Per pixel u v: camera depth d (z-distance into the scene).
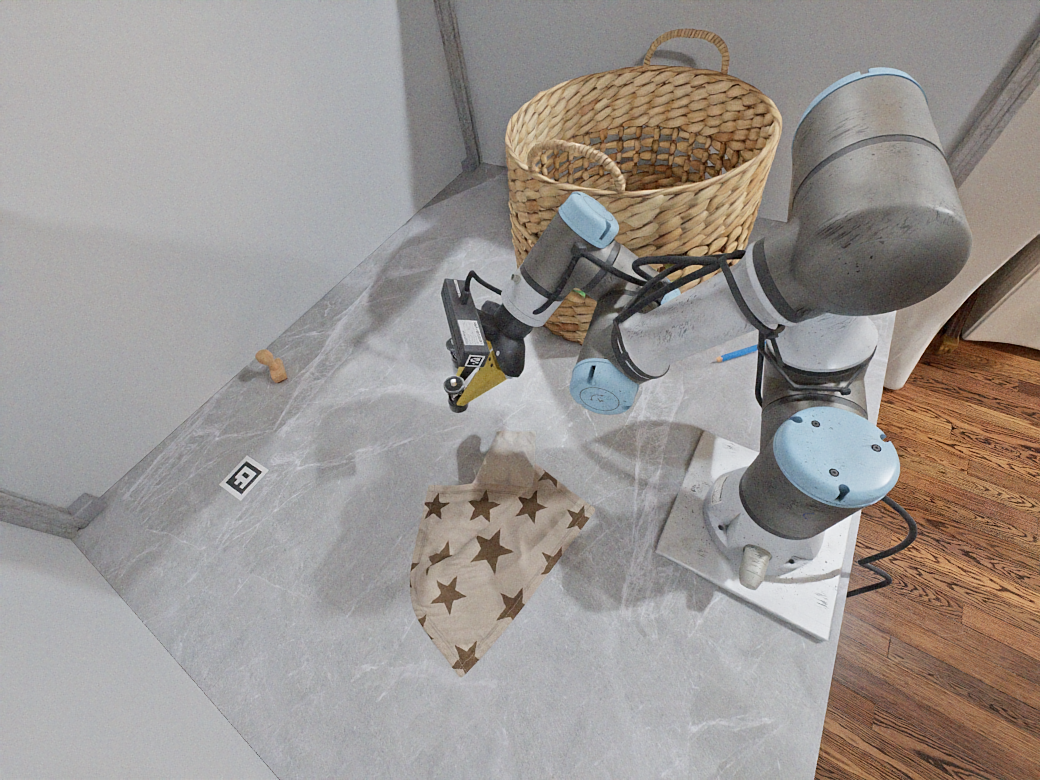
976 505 1.208
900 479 1.274
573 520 0.560
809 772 0.399
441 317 0.814
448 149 1.047
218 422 0.732
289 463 0.667
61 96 0.488
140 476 0.687
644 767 0.415
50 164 0.500
